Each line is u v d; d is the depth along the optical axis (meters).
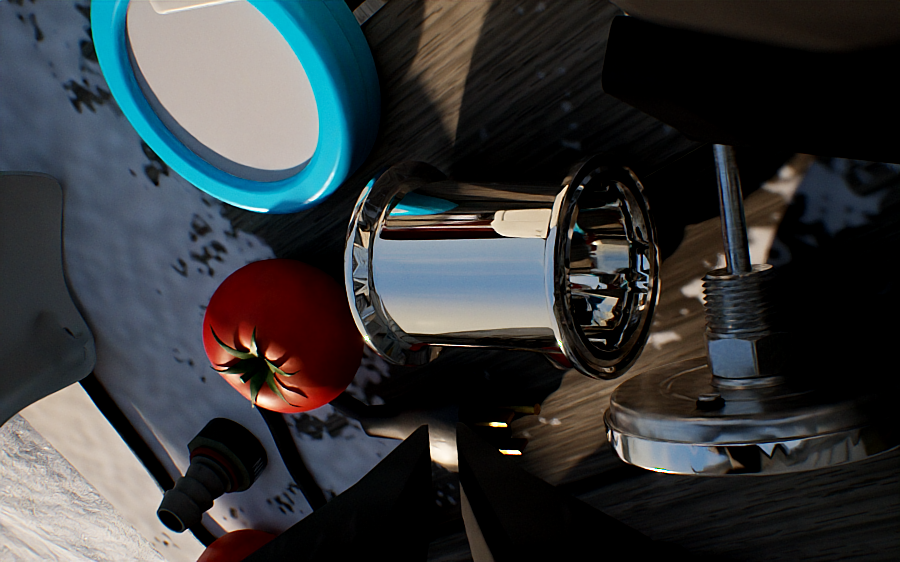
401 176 0.375
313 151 0.400
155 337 0.544
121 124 0.466
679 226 0.368
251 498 0.589
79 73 0.460
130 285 0.529
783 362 0.331
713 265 0.371
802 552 0.428
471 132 0.385
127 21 0.405
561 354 0.385
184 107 0.418
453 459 0.447
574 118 0.363
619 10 0.334
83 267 0.538
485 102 0.375
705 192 0.357
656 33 0.138
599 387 0.427
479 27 0.360
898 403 0.314
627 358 0.356
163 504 0.533
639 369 0.413
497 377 0.450
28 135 0.498
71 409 0.620
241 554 0.571
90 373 0.586
